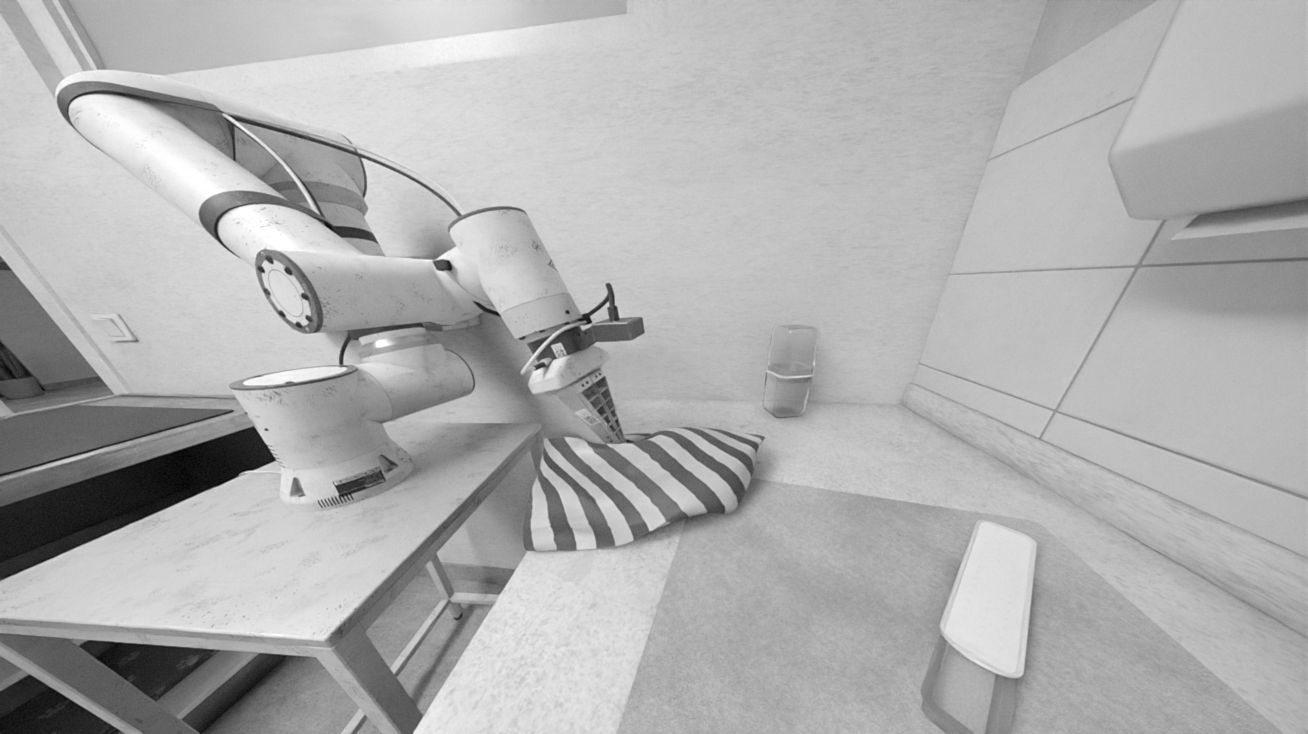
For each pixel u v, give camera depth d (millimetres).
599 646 230
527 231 306
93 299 814
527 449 628
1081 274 367
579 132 540
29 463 545
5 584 325
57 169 680
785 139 511
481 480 484
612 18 497
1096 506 342
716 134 519
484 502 955
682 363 692
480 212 282
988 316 482
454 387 557
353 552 355
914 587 265
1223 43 192
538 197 590
